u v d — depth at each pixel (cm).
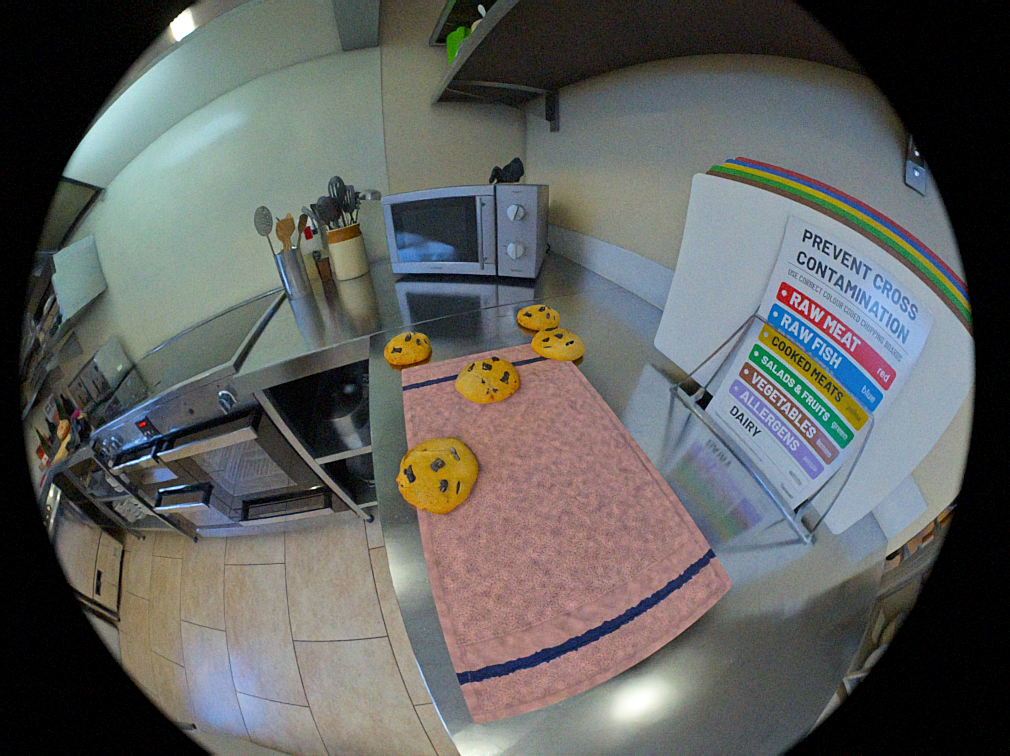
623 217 60.7
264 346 50.5
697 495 23.1
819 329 14.4
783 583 11.4
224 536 77.1
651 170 45.8
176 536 62.0
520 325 51.7
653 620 13.9
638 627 13.8
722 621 11.6
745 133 21.0
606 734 6.0
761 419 23.4
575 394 36.2
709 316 30.2
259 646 41.1
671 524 20.9
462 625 15.4
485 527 22.7
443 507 23.1
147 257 39.2
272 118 43.2
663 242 52.0
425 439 30.8
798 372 17.8
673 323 37.1
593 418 32.7
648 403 34.8
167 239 43.2
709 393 35.3
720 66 14.7
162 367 44.5
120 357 40.3
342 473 97.2
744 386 25.6
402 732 29.4
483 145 83.1
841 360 12.1
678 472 25.8
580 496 24.7
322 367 50.4
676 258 50.2
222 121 31.2
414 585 18.3
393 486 26.2
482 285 68.6
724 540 18.2
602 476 26.3
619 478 25.9
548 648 13.6
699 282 30.2
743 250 22.0
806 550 12.7
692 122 29.4
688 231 28.8
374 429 32.4
